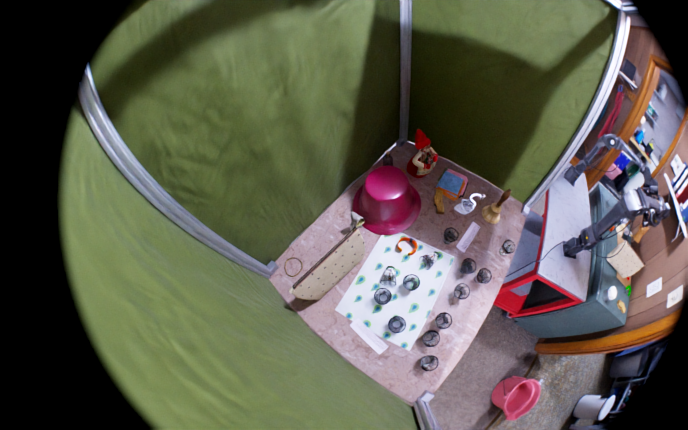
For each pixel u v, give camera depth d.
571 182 0.799
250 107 0.319
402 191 0.615
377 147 0.817
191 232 0.290
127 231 0.099
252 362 0.170
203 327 0.147
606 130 0.999
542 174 0.558
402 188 0.621
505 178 0.701
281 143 0.438
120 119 0.088
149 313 0.075
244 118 0.321
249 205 0.444
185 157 0.247
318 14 0.295
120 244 0.075
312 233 0.687
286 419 0.108
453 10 0.371
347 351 0.462
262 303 0.379
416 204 0.712
